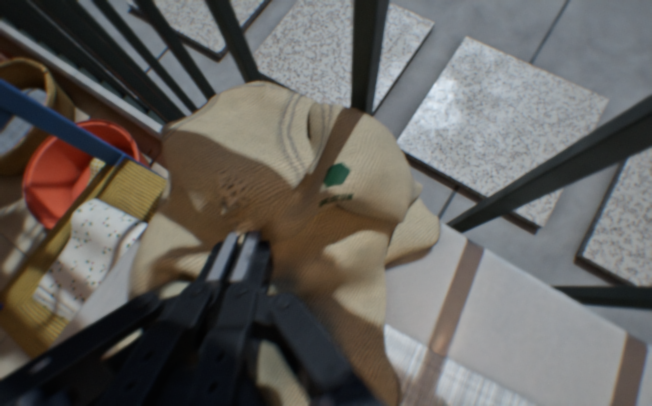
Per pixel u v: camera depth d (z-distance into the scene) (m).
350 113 0.174
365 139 0.164
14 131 1.062
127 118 1.060
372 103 0.190
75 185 1.050
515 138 0.953
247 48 0.225
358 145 0.160
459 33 1.105
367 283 0.188
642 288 0.192
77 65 1.001
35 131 0.977
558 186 0.143
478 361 0.189
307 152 0.168
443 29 1.115
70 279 0.498
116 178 0.547
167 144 0.176
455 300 0.200
